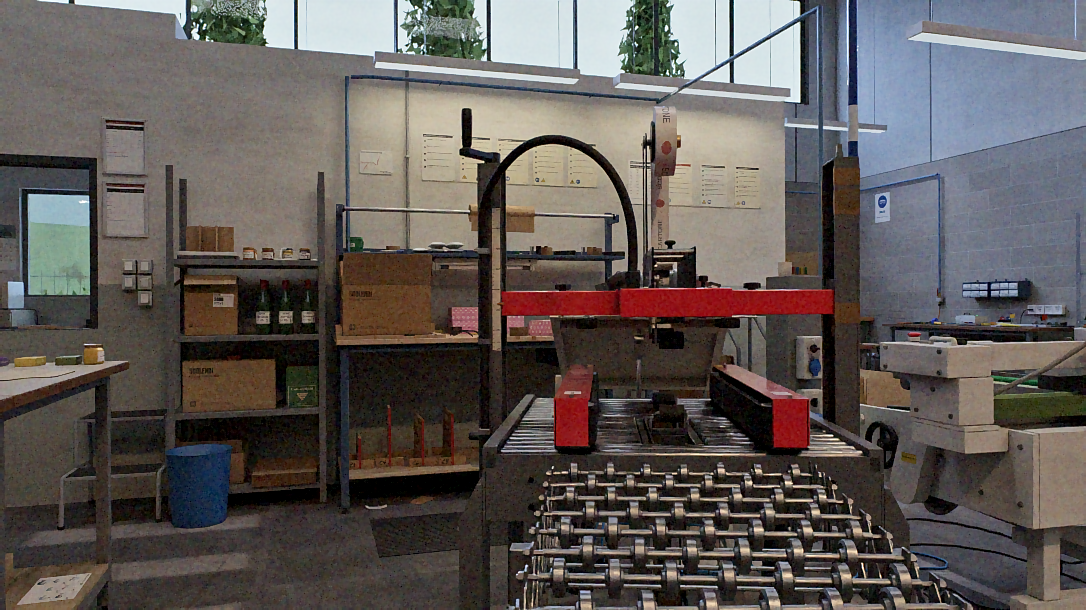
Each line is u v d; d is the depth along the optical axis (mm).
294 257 4572
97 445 2683
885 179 9094
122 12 4300
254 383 4113
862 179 9474
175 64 4380
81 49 4241
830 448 1591
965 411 2178
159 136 4357
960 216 8045
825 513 1282
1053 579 2205
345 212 4659
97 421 2683
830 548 1377
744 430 1804
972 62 7886
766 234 5524
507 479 1570
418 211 4586
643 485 1402
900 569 940
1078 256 6312
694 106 5352
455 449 4628
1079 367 2320
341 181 4651
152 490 4349
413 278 4077
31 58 4170
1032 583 2234
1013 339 7445
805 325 3500
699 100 5364
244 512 4012
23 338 4161
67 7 4220
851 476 1525
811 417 1945
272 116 4535
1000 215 7577
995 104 7624
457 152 4861
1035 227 7211
